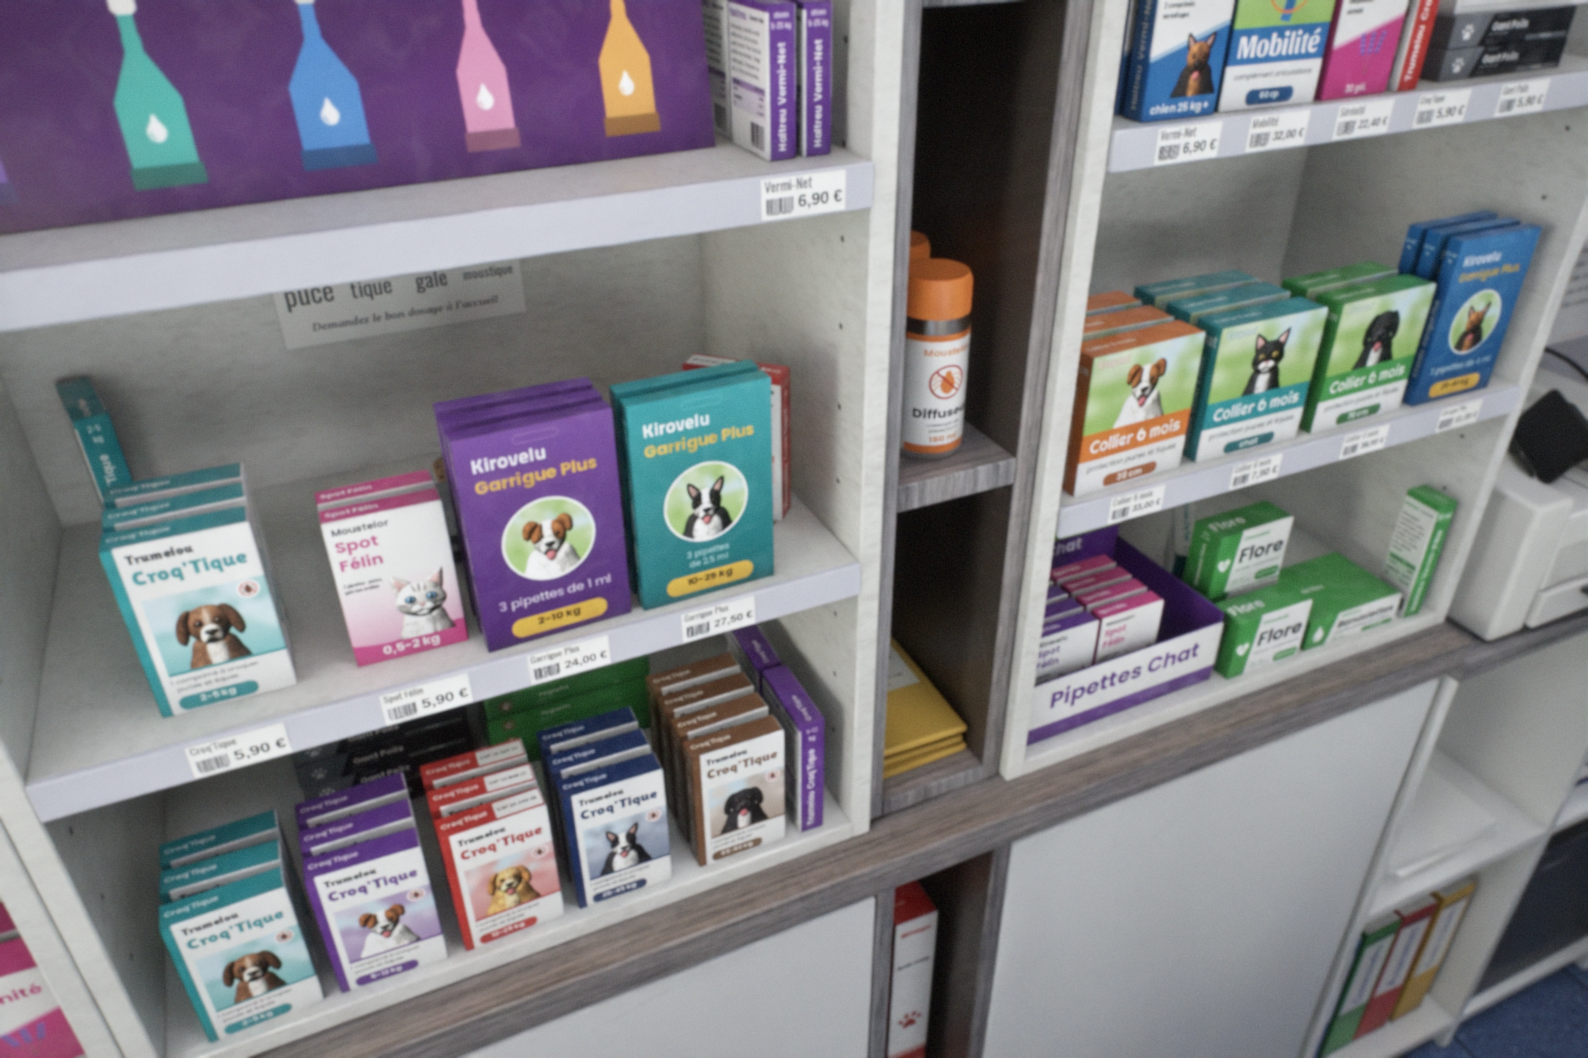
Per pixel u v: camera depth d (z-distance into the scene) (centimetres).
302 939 84.5
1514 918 189.1
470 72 67.7
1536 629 138.6
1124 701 115.8
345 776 102.1
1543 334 113.0
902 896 125.9
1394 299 102.4
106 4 59.1
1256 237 135.5
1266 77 84.0
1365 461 134.8
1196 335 94.2
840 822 103.8
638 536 79.7
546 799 106.4
